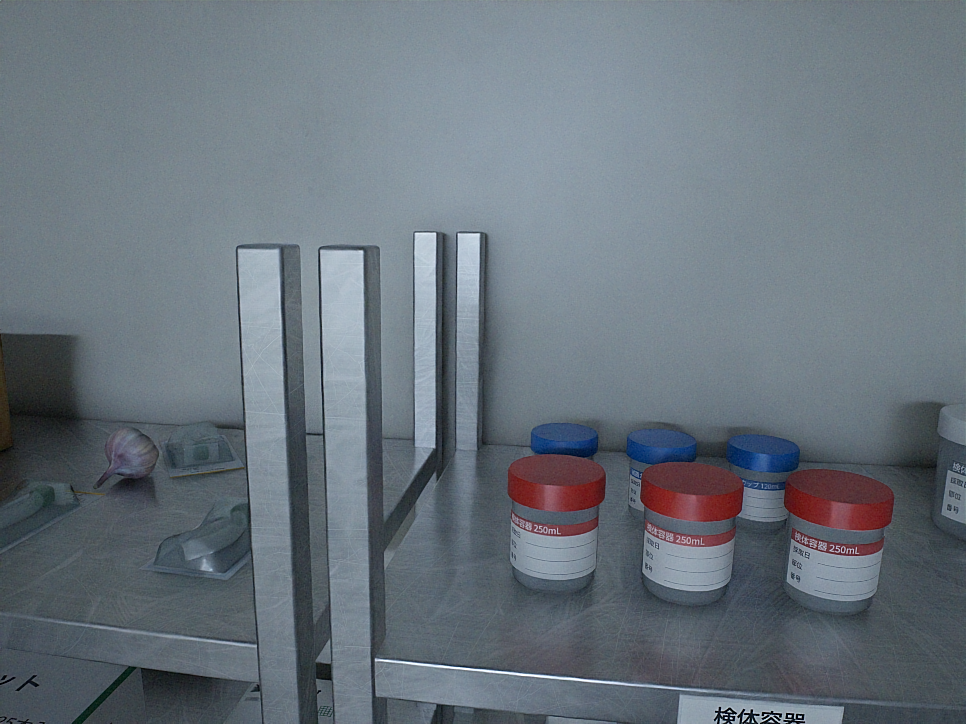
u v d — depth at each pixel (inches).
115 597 20.19
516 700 17.44
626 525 25.75
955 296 31.15
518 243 33.43
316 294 35.24
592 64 31.56
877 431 32.67
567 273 33.37
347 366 16.41
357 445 16.72
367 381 16.44
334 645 17.78
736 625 19.36
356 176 33.92
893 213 30.91
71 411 38.38
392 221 34.07
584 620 19.58
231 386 36.76
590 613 19.93
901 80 29.90
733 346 32.91
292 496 17.30
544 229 33.15
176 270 36.05
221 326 36.25
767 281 32.18
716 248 32.24
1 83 35.58
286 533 17.40
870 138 30.50
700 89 31.12
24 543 23.30
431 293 32.78
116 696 30.18
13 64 35.31
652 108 31.55
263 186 34.63
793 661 17.72
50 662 31.14
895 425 32.51
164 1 33.68
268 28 33.23
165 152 35.02
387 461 32.10
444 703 17.74
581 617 19.73
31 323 37.77
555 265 33.38
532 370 34.42
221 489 28.45
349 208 34.24
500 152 32.80
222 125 34.37
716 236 32.15
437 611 19.93
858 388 32.45
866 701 16.23
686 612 20.01
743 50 30.59
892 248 31.17
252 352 16.67
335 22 32.76
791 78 30.52
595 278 33.23
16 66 35.30
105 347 37.39
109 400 37.92
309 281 35.17
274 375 16.70
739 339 32.81
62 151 35.77
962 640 18.53
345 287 16.08
